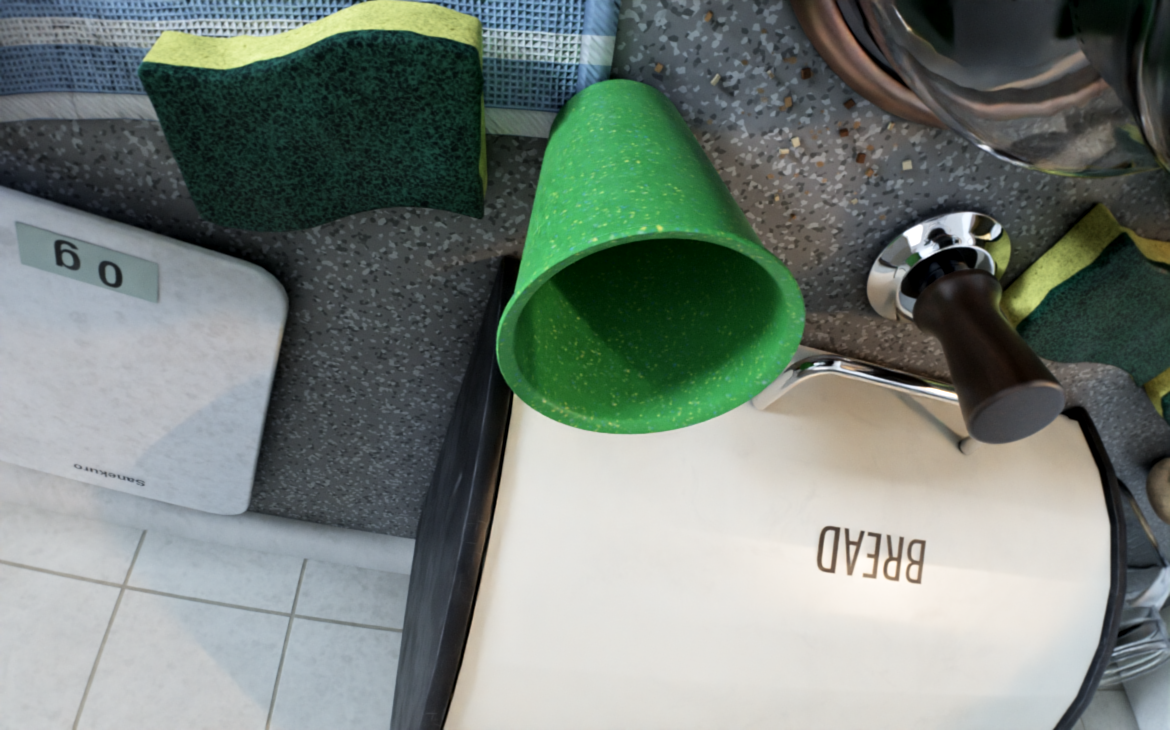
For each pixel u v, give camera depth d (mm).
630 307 238
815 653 286
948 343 261
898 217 277
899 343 335
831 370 266
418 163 226
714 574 271
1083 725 613
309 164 227
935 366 349
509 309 169
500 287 278
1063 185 263
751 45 224
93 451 368
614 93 216
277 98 205
